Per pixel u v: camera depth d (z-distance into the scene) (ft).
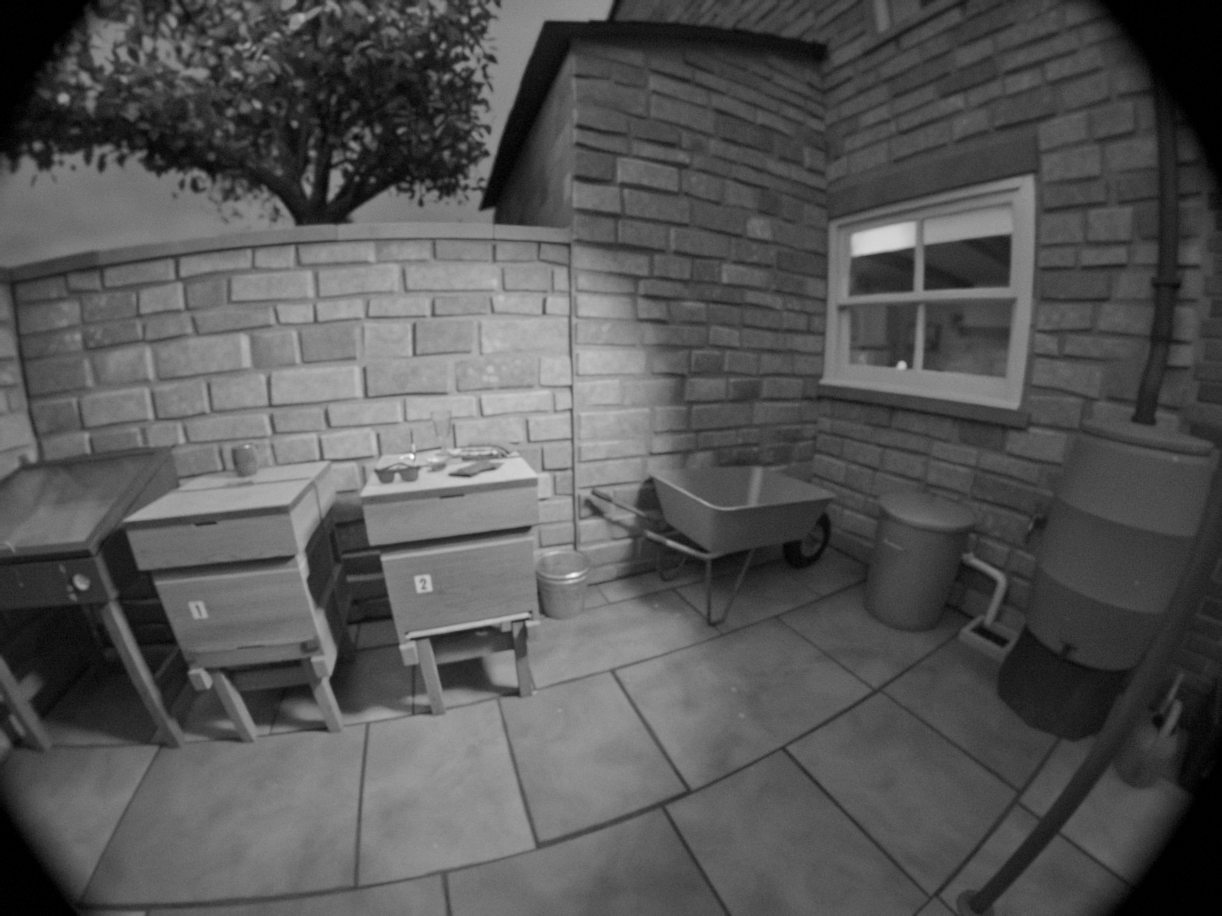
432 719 4.296
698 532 5.940
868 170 6.296
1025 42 3.265
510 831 3.060
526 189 8.148
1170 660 1.166
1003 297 4.764
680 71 5.591
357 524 5.731
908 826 2.731
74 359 3.643
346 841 2.763
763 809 3.181
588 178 5.619
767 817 3.096
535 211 7.585
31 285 3.149
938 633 5.313
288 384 4.907
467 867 2.713
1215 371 2.411
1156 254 2.760
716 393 7.329
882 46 5.227
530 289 5.824
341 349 5.081
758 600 6.683
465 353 5.757
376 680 4.826
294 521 3.307
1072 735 3.013
